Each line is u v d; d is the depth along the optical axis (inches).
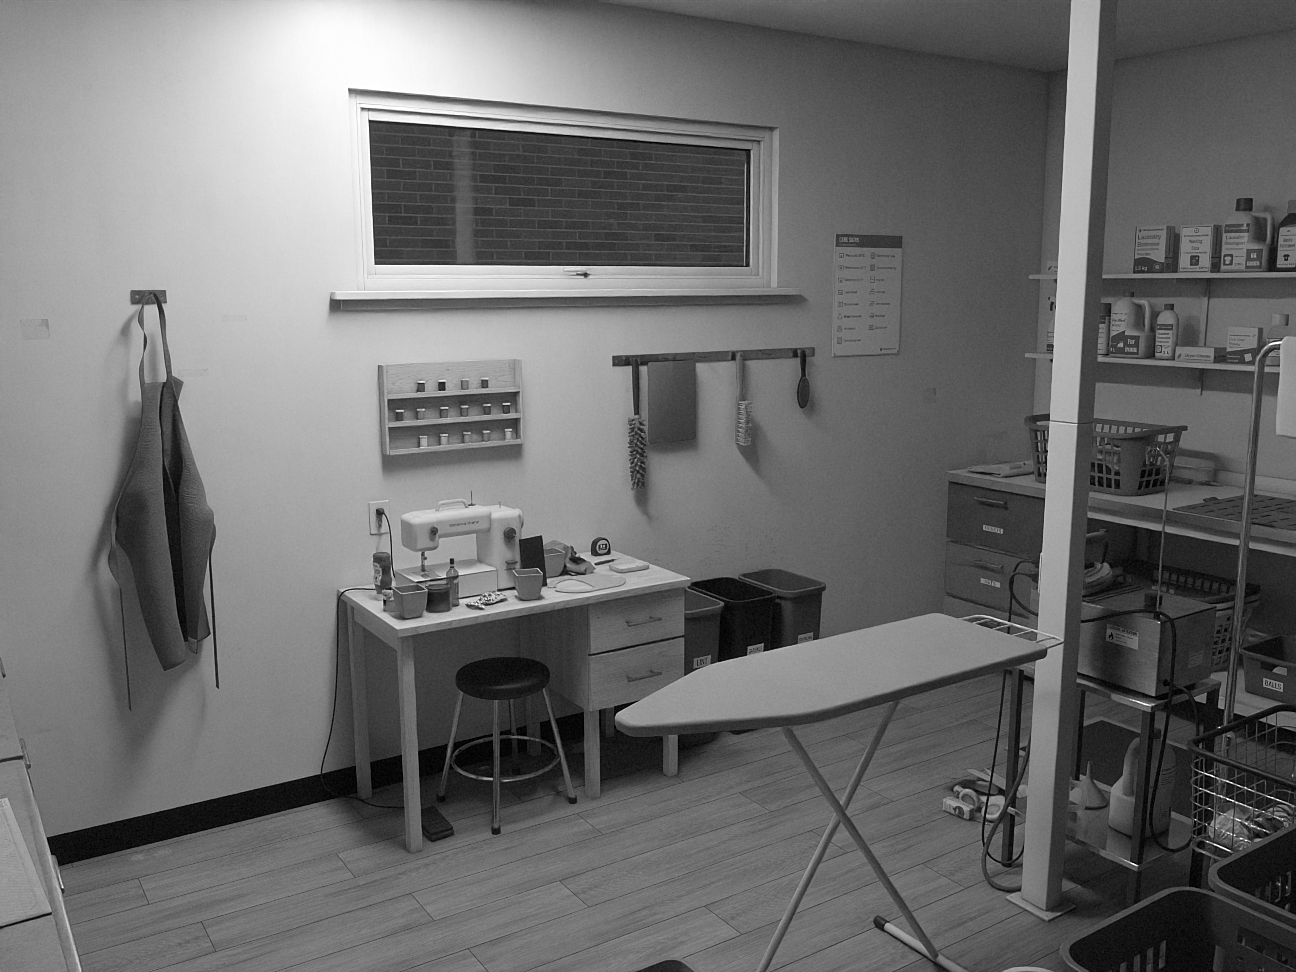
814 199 187.70
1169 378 201.02
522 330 161.76
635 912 127.01
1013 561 198.53
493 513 148.72
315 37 140.26
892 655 107.49
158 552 134.00
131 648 138.66
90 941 121.18
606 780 161.36
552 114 161.20
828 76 185.63
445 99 152.23
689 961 117.62
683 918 125.74
